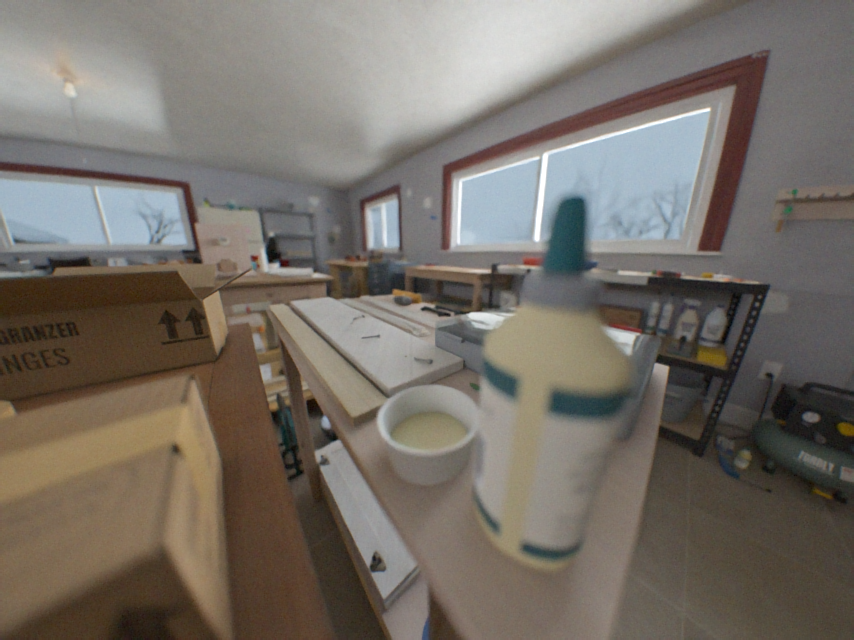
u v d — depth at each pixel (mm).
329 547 749
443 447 195
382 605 530
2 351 285
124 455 112
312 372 340
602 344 94
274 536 169
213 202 3646
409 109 2158
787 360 1184
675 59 1284
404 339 434
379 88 1875
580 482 104
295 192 4392
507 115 2123
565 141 1860
